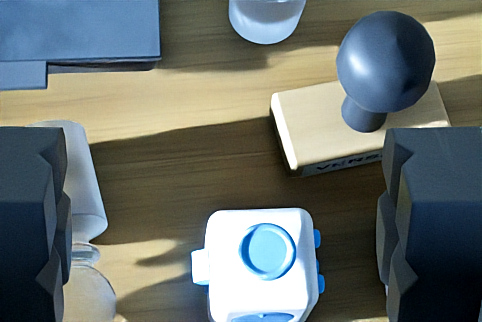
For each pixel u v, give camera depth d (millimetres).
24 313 110
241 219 354
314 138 382
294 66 412
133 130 397
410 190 106
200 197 390
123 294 376
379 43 338
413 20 345
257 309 347
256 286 346
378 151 386
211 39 413
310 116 385
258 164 397
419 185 107
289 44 415
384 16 343
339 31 418
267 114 404
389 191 117
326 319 379
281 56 413
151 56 390
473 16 426
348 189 396
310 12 420
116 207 386
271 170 396
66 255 120
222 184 393
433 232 106
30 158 110
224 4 418
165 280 379
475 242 107
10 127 116
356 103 370
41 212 104
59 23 391
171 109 401
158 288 377
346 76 346
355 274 385
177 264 381
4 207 103
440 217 105
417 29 342
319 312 379
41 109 397
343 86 351
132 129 397
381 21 342
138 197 388
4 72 383
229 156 397
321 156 381
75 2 395
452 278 109
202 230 386
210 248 353
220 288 346
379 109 349
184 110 402
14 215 104
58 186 115
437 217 105
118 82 403
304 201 393
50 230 108
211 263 351
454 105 412
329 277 384
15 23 390
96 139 395
